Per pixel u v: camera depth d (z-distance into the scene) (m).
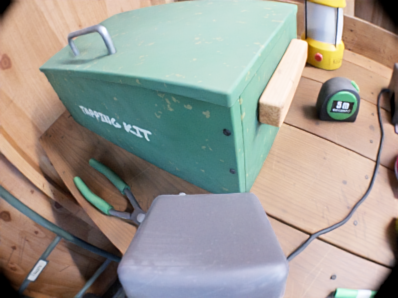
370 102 0.287
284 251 0.191
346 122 0.274
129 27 0.261
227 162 0.178
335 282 0.148
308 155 0.258
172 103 0.158
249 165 0.204
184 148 0.204
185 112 0.157
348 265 0.154
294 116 0.306
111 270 0.993
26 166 0.456
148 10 0.317
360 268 0.145
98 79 0.189
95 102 0.254
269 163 0.265
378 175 0.205
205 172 0.219
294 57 0.194
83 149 0.365
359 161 0.228
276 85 0.170
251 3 0.230
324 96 0.258
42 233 0.624
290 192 0.233
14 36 0.347
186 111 0.156
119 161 0.325
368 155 0.229
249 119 0.161
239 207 0.052
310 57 0.368
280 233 0.206
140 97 0.178
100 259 0.956
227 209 0.052
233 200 0.057
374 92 0.298
